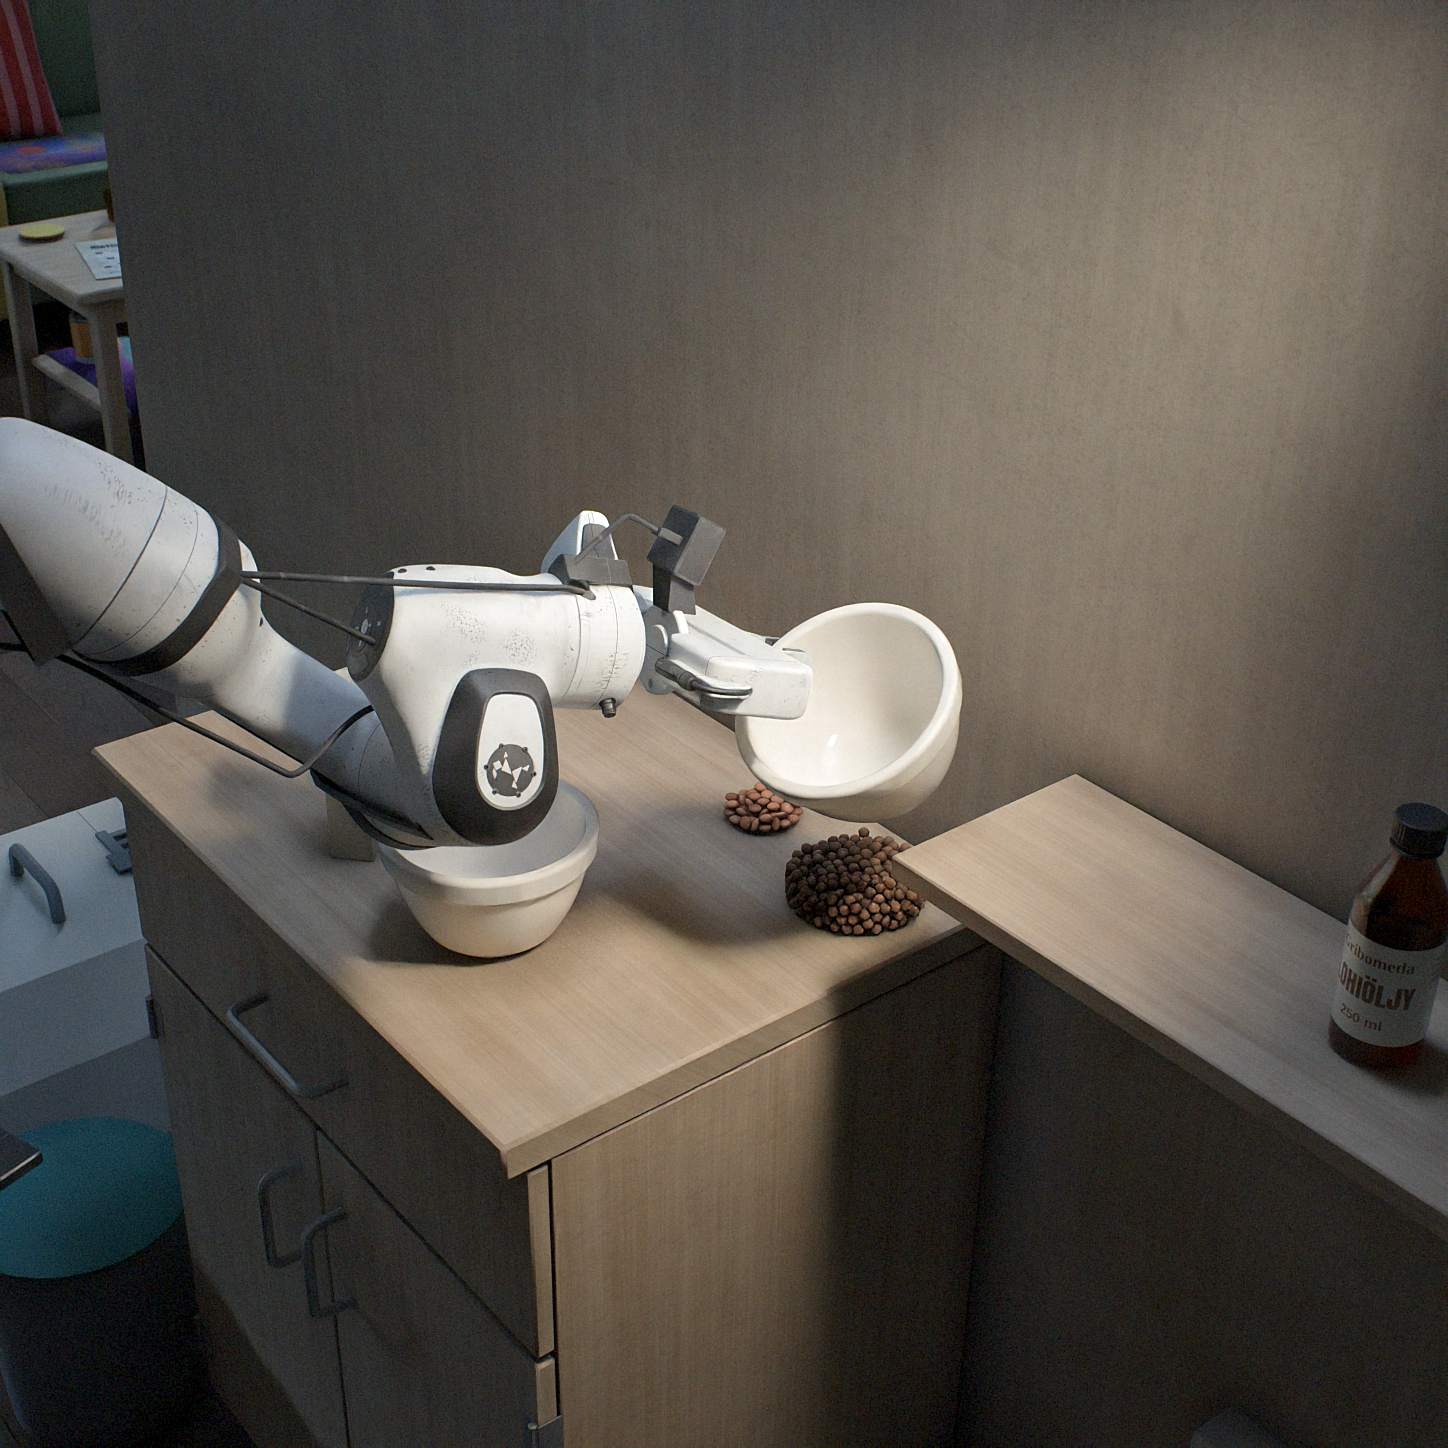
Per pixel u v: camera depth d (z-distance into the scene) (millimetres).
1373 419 1187
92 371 4540
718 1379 1585
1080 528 1400
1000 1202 1703
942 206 1412
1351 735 1269
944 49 1366
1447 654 1195
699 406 1703
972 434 1456
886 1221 1645
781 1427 1670
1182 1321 1563
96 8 2414
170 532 1176
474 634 1281
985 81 1346
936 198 1414
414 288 2018
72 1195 2102
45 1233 2056
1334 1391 1454
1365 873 1293
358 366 2159
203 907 1707
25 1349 2087
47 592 1154
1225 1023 1222
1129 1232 1582
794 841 1647
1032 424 1406
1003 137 1348
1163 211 1263
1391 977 1153
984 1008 1612
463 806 1272
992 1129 1682
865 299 1502
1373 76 1121
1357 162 1145
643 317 1728
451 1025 1434
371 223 2047
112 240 4423
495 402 1960
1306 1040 1209
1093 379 1350
